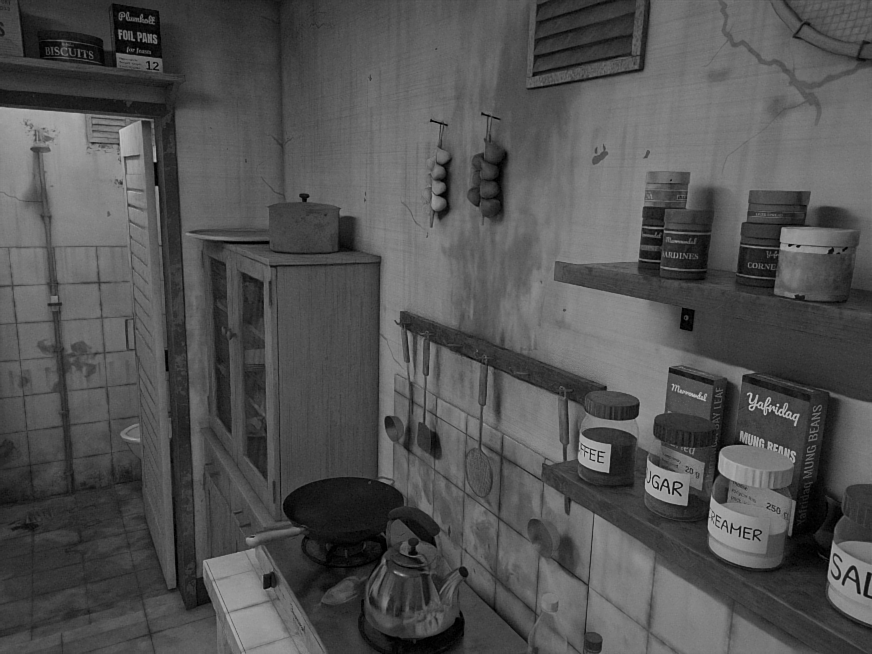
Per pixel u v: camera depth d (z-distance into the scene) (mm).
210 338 2658
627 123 1150
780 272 764
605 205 1209
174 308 2660
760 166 948
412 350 1902
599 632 1302
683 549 852
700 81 1021
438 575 1370
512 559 1537
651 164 1112
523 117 1391
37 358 3759
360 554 1707
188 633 2780
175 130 2550
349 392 2072
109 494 3959
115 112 2438
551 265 1350
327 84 2289
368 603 1380
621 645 1252
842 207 857
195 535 2889
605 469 1011
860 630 710
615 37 1160
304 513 1758
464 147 1591
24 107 2385
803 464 874
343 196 2247
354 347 2051
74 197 3703
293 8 2513
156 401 2928
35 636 2751
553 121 1312
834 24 831
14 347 3697
